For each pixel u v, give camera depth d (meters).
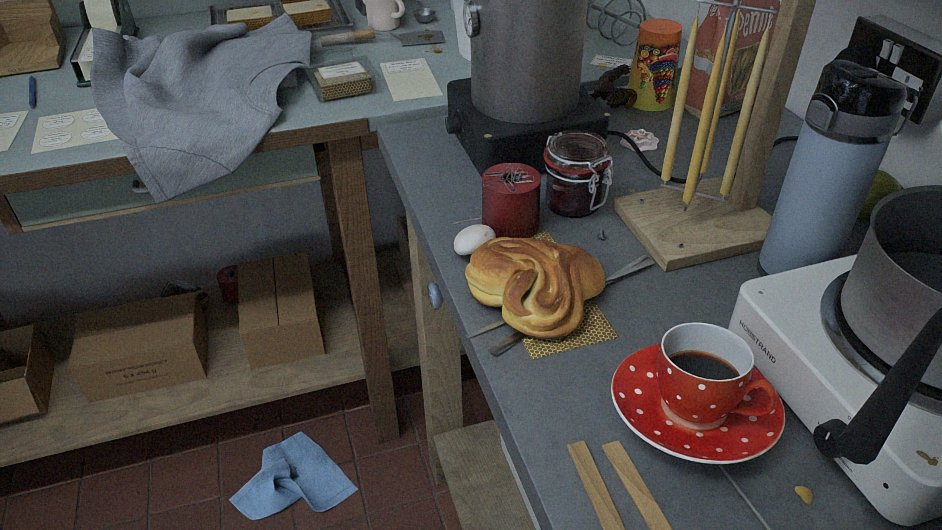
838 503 0.591
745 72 1.079
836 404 0.595
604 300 0.790
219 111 1.114
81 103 1.190
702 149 0.778
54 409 1.569
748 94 0.753
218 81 1.174
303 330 1.622
